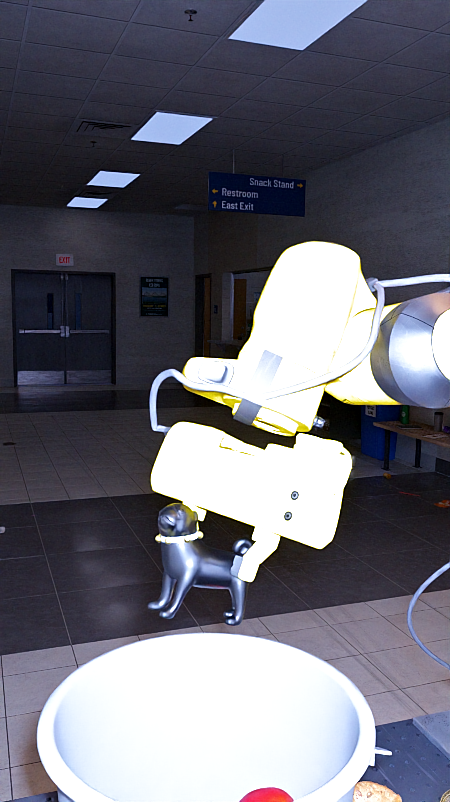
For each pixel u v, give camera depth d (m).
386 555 4.400
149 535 4.699
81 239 13.066
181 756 0.757
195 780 0.760
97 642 3.195
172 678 0.750
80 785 0.516
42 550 4.375
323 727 0.691
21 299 12.943
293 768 0.724
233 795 0.758
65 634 3.266
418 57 4.894
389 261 7.369
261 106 6.153
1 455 7.088
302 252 0.646
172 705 0.752
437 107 6.085
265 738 0.745
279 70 5.206
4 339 12.830
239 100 5.978
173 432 0.684
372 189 7.637
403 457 7.220
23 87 5.737
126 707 0.724
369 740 0.577
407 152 7.008
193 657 0.754
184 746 0.757
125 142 7.603
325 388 0.713
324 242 0.650
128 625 3.371
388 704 2.735
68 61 5.104
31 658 3.040
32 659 3.031
